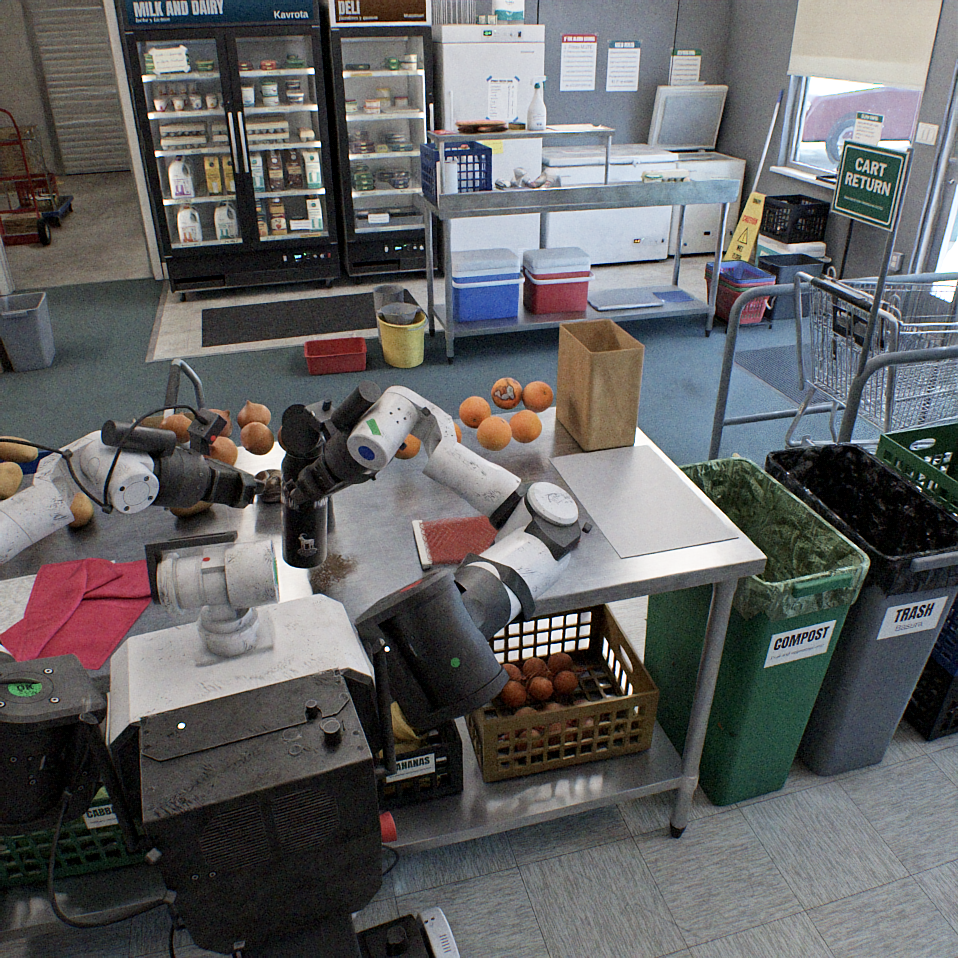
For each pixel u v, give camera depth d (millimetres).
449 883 1915
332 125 5817
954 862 1931
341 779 709
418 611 875
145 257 7028
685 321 5425
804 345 5017
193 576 784
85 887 1641
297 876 762
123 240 7604
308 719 751
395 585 1481
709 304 5051
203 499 1178
